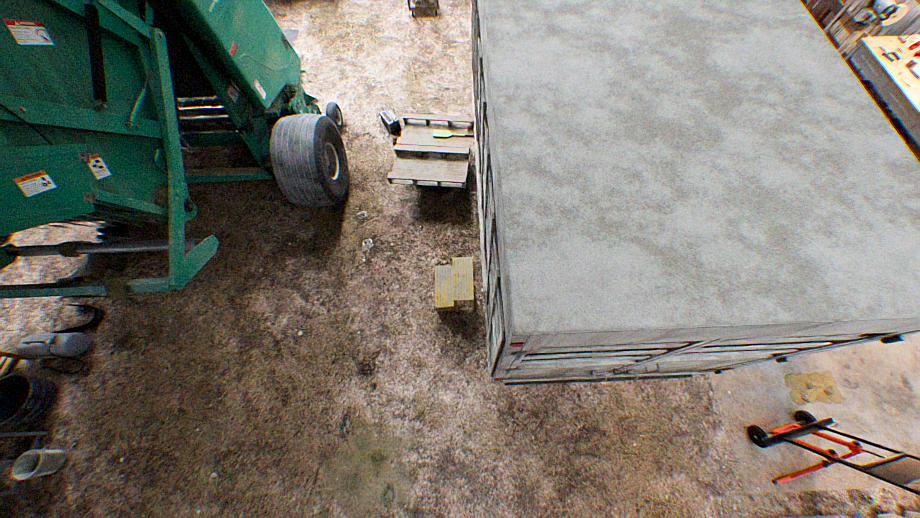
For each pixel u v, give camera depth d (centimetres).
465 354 386.1
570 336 143.7
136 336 401.6
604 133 178.0
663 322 136.7
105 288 266.3
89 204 217.1
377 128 529.4
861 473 332.4
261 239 452.1
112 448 353.5
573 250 150.6
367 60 595.1
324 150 412.5
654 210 158.3
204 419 363.1
